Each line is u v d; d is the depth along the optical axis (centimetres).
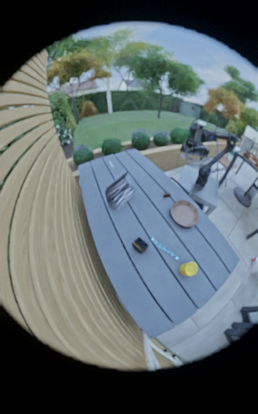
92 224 44.1
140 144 120.6
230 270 27.4
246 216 103.8
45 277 12.1
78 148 94.7
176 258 34.7
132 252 37.0
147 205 51.6
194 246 37.7
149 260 35.0
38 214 20.8
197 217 44.8
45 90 24.0
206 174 70.3
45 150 34.3
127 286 28.3
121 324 22.4
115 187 50.1
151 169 71.2
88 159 101.3
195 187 79.4
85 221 75.4
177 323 16.6
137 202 52.7
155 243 39.1
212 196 73.3
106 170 70.2
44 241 19.8
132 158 82.1
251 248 71.6
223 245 36.1
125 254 36.4
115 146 107.3
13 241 8.4
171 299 24.4
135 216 49.8
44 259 15.3
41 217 21.8
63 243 28.8
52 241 22.8
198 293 24.3
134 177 65.3
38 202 22.5
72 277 23.2
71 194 63.6
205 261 32.8
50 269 15.5
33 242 14.4
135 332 22.7
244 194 121.6
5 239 6.4
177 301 23.5
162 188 59.8
